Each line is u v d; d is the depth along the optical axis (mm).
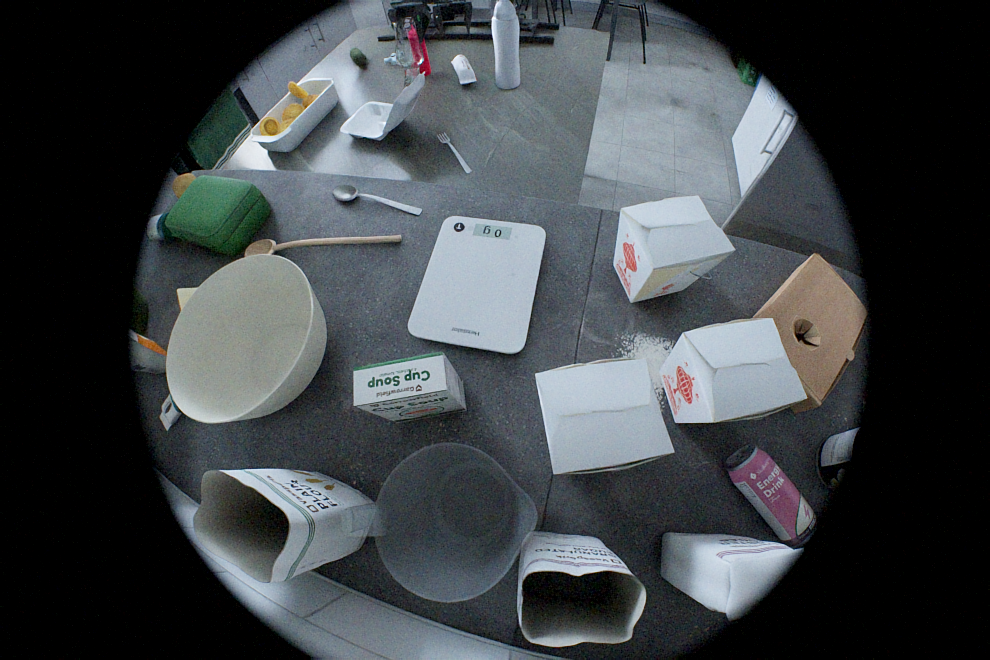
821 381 351
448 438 408
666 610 316
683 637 301
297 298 464
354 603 318
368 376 319
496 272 477
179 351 380
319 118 975
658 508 360
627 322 453
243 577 272
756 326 321
